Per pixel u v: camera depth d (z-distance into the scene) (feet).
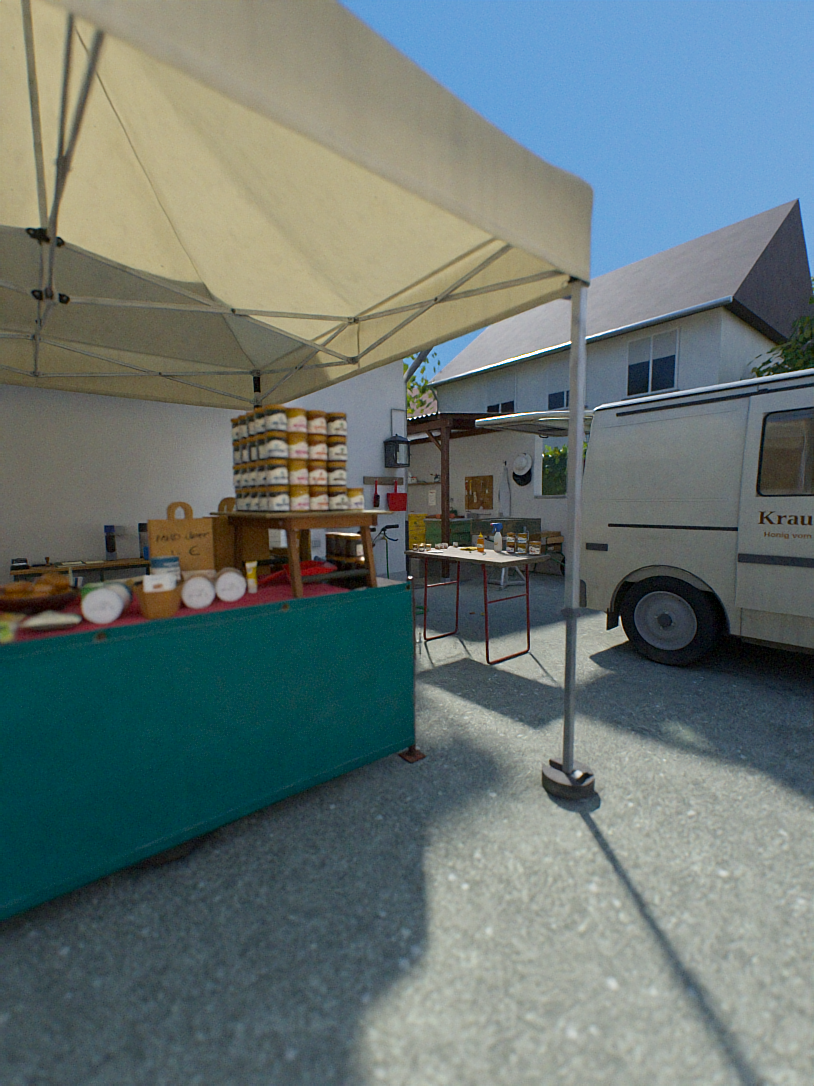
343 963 3.878
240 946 4.038
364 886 4.651
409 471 31.795
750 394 9.172
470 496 27.653
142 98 7.065
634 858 4.969
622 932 4.124
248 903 4.471
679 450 10.117
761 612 9.178
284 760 5.497
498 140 4.449
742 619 9.445
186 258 9.588
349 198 6.568
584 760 6.840
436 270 7.362
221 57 2.877
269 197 7.308
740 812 5.671
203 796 4.935
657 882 4.655
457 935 4.115
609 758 6.884
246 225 8.170
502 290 6.575
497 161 4.450
